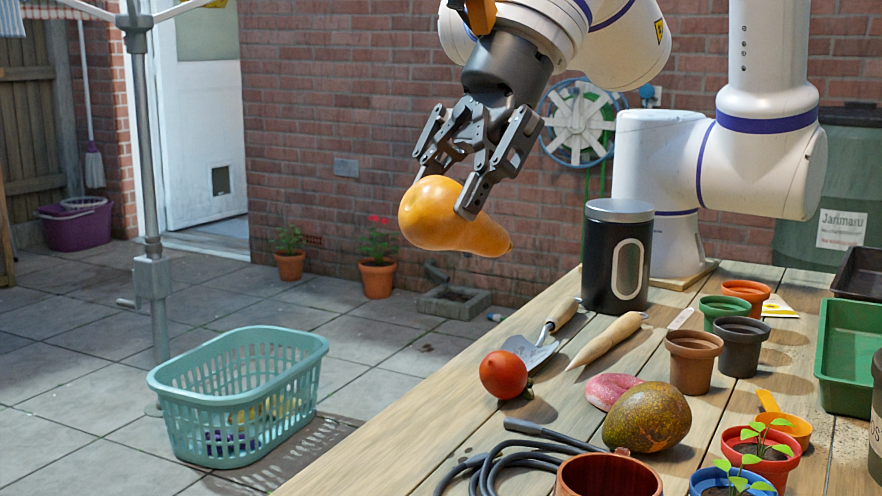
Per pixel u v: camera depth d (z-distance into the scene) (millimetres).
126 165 5017
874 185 2646
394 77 3928
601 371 1095
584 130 3328
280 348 3393
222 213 5638
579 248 3681
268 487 2366
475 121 718
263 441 2501
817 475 842
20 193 4786
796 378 1079
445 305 3755
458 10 715
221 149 5559
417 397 1011
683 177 1412
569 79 3307
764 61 1261
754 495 707
